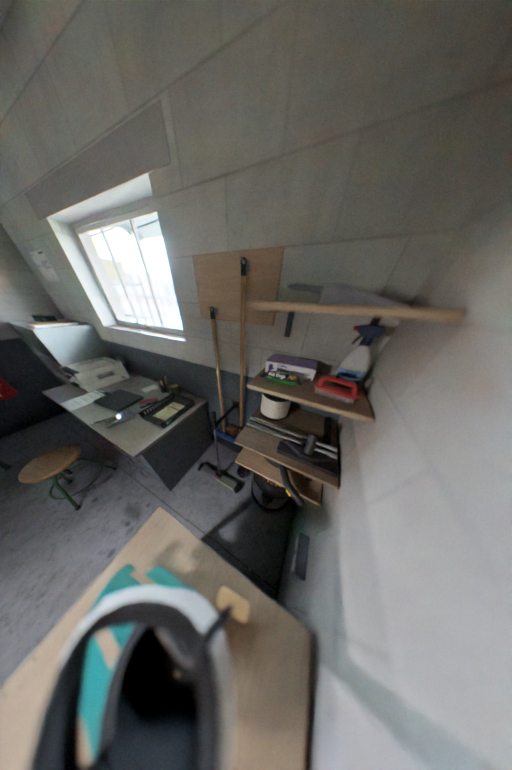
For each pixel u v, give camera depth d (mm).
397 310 319
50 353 1533
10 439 1726
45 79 635
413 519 254
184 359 1229
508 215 272
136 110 559
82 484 1346
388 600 249
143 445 926
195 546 518
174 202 663
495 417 195
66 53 562
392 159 389
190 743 254
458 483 210
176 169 598
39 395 1893
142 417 1104
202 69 446
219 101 463
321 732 247
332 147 418
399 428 360
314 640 403
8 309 1538
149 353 1421
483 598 156
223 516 1184
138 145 610
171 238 753
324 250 533
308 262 569
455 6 283
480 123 324
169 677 309
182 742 256
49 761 176
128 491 1311
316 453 618
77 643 234
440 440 254
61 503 1219
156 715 276
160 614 259
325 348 703
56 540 1036
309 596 509
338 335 651
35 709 308
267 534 1102
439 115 337
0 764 271
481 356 236
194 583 451
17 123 795
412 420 329
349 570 363
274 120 437
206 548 515
